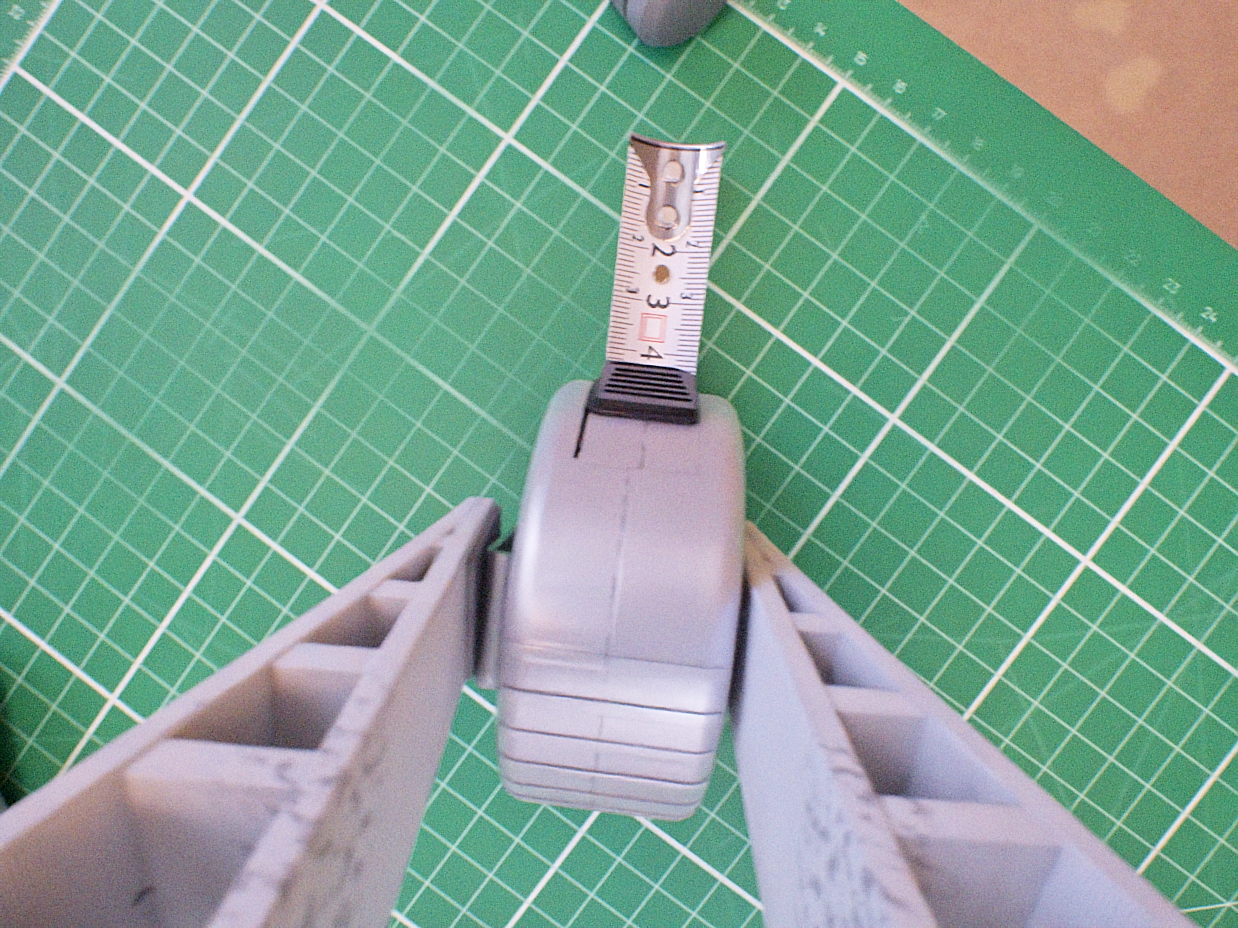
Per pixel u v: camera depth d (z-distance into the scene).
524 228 0.142
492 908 0.145
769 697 0.068
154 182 0.144
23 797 0.148
